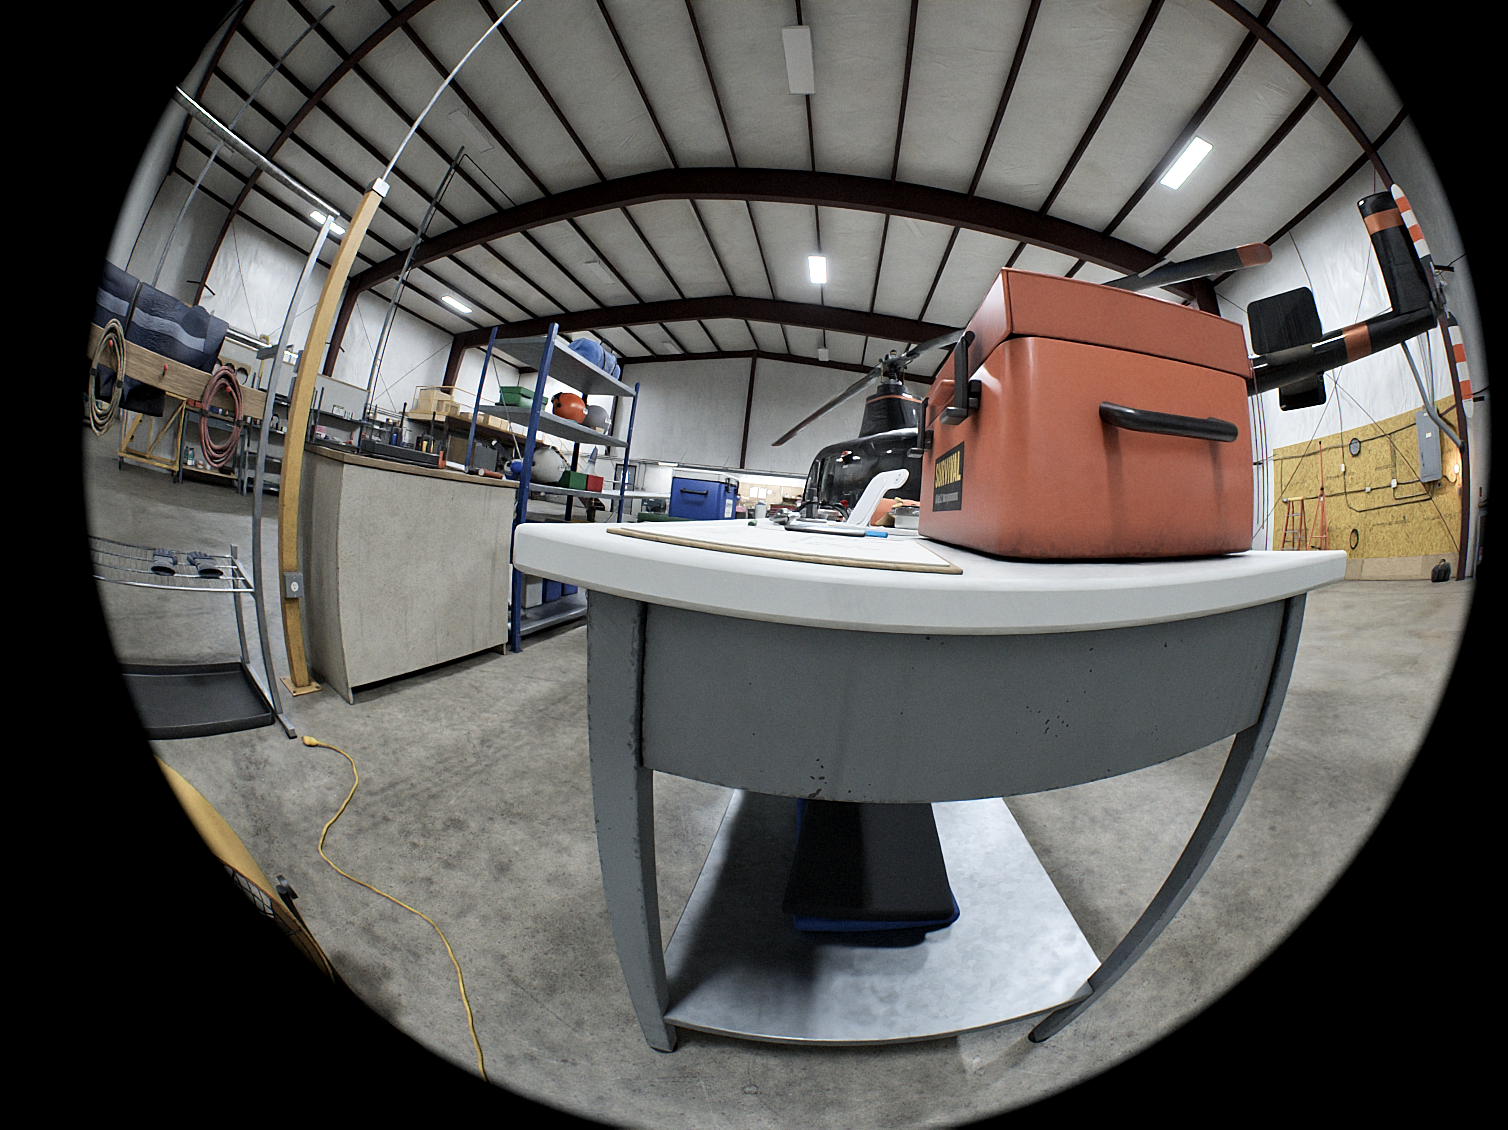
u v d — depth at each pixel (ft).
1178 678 0.730
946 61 14.417
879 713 0.824
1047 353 1.072
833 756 0.815
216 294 12.244
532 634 7.266
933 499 2.049
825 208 28.651
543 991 0.681
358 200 20.352
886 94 17.553
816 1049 0.586
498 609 5.826
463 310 40.499
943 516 1.795
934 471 2.096
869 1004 0.724
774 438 60.272
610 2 12.487
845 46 14.916
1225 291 19.777
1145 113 12.216
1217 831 0.521
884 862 1.728
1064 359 1.062
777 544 0.997
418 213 24.851
